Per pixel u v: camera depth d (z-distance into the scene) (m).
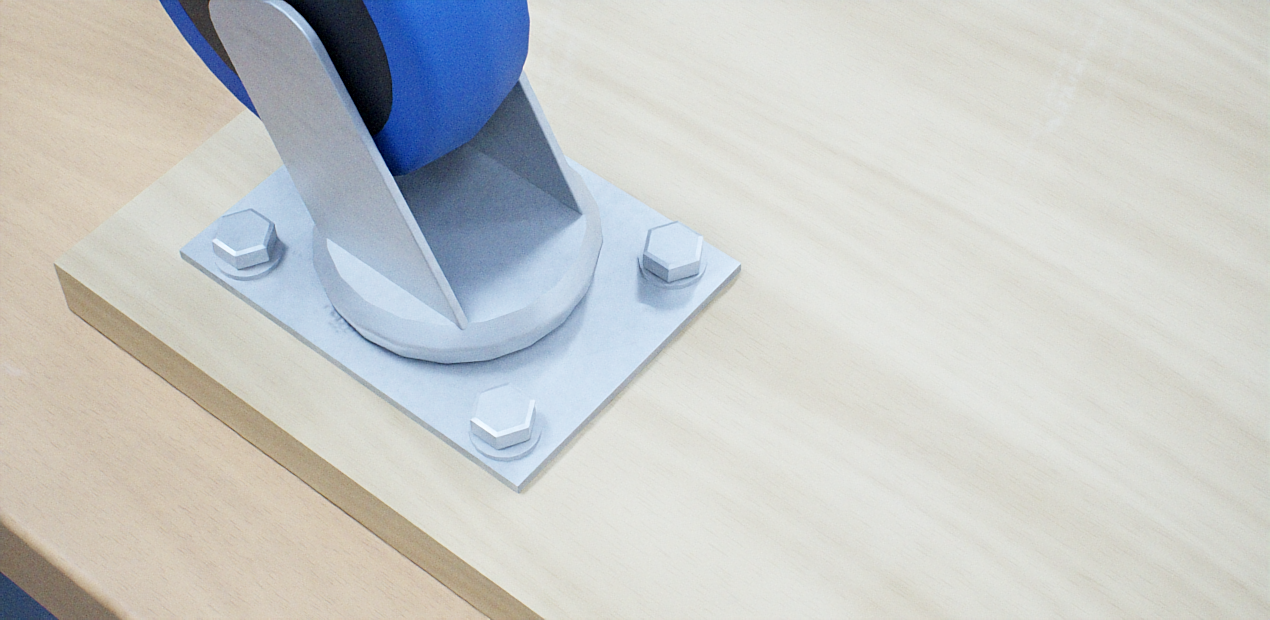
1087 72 0.545
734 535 0.460
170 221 0.514
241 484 0.491
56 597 0.498
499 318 0.477
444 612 0.471
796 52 0.549
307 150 0.468
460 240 0.490
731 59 0.548
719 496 0.466
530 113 0.481
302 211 0.512
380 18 0.423
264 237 0.498
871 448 0.474
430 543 0.463
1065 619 0.448
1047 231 0.513
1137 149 0.529
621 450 0.474
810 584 0.453
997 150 0.529
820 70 0.545
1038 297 0.500
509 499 0.466
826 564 0.456
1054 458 0.473
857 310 0.498
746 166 0.525
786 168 0.525
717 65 0.546
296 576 0.476
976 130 0.533
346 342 0.488
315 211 0.485
